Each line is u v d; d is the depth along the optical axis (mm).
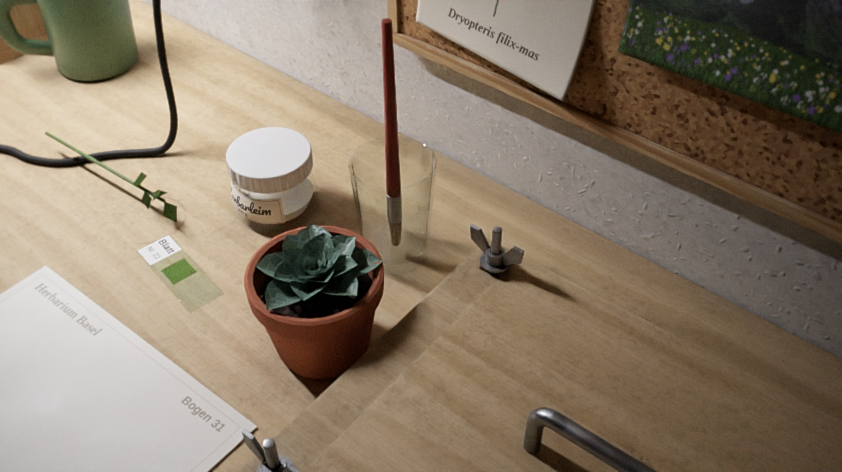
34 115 704
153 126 691
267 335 527
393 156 517
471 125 625
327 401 437
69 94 726
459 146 647
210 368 508
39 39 778
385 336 469
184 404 487
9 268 571
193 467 457
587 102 523
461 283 499
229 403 489
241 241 590
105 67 732
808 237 484
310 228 499
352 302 477
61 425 477
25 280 561
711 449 415
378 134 681
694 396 438
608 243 586
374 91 681
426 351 461
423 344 465
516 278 502
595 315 480
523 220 604
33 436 472
